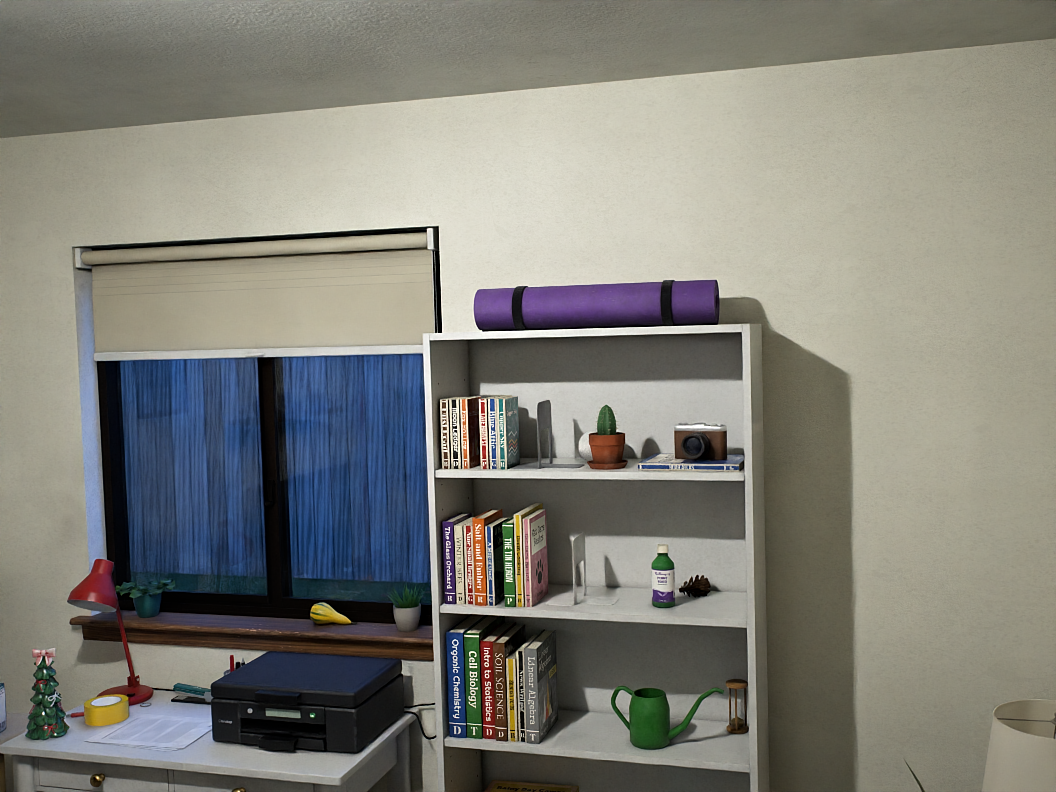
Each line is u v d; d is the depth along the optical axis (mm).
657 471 2623
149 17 2205
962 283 2675
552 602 2780
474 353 3009
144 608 3405
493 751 3069
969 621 2721
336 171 3127
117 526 3537
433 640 2792
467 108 3003
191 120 3243
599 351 2909
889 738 2794
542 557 2839
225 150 3223
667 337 2855
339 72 2703
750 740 2578
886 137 2702
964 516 2708
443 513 2821
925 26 2441
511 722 2776
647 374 2876
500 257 3004
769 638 2863
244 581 8341
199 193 3257
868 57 2702
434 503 2767
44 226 3419
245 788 2789
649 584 2911
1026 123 2612
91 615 3464
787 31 2445
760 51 2617
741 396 2811
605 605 2741
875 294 2733
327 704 2818
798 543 2826
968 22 2419
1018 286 2640
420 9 2199
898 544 2757
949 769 2757
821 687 2834
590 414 2927
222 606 3425
